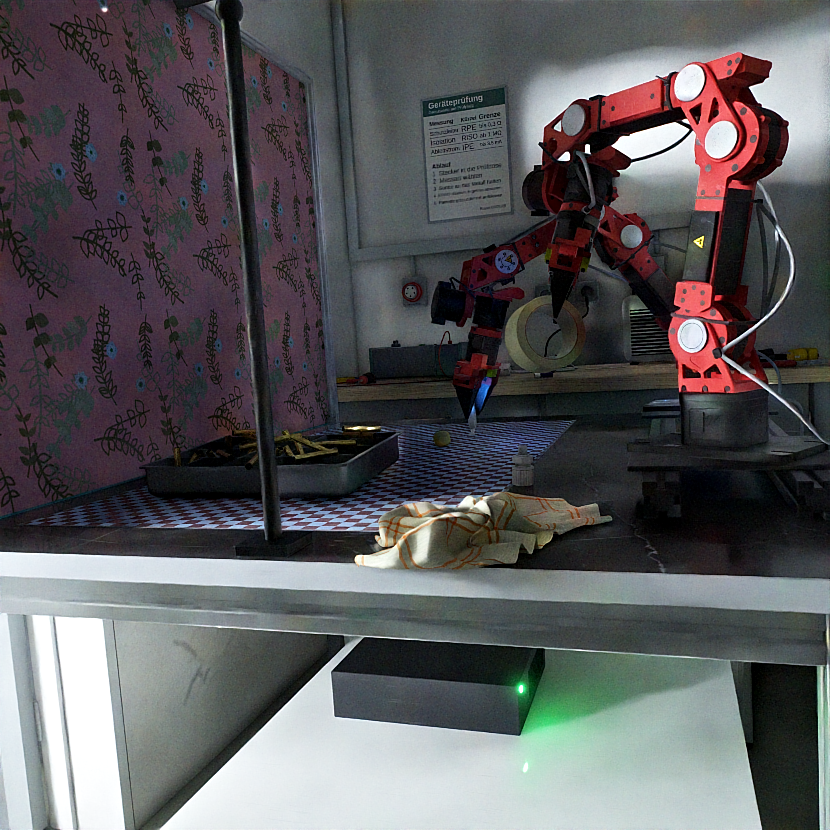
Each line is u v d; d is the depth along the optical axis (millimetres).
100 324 1262
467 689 1519
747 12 2369
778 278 2424
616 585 654
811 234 2381
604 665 1787
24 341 1112
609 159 1050
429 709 1550
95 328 1251
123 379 1311
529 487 1038
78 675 1616
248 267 765
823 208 2363
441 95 2699
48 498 1145
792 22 2334
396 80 2744
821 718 653
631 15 2475
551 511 848
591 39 2521
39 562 853
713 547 705
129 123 1348
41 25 1162
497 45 2619
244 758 1481
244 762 1466
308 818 1278
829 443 899
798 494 779
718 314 914
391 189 2795
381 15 2735
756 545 703
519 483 1049
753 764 1757
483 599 704
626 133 1062
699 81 891
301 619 767
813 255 2386
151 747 1713
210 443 1288
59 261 1181
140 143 1374
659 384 1906
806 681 2140
